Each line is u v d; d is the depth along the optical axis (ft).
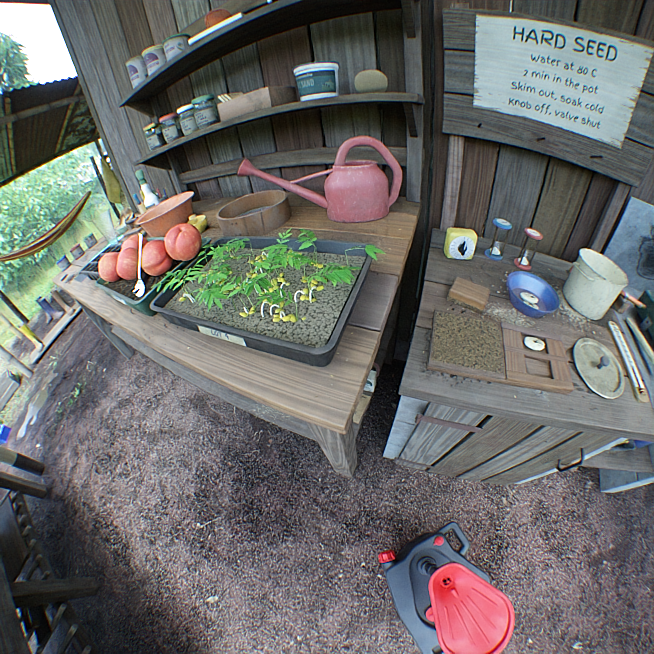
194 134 1.913
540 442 1.345
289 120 2.219
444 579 1.319
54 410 3.858
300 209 2.396
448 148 1.802
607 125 0.872
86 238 3.263
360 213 1.956
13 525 1.331
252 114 1.641
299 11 1.001
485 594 1.025
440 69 1.350
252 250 1.660
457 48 1.051
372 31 1.250
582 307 1.443
